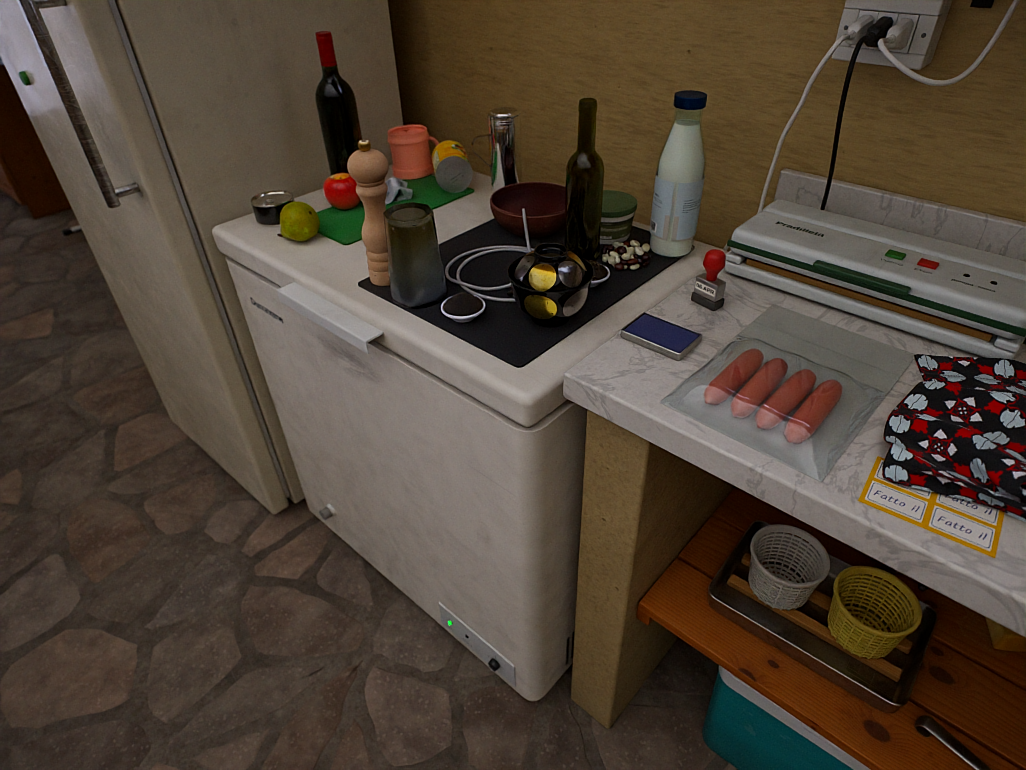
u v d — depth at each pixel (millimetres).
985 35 841
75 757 1290
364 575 1616
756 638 1014
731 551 1146
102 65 1042
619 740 1294
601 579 1046
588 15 1202
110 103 1083
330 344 1130
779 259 906
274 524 1751
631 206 1104
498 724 1323
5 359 2399
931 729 876
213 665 1437
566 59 1278
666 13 1103
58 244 3173
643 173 1284
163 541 1715
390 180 1297
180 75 1130
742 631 1024
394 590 1581
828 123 1016
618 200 1125
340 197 1243
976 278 805
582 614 1146
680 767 1252
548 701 1360
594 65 1242
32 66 1270
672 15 1098
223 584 1604
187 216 1247
